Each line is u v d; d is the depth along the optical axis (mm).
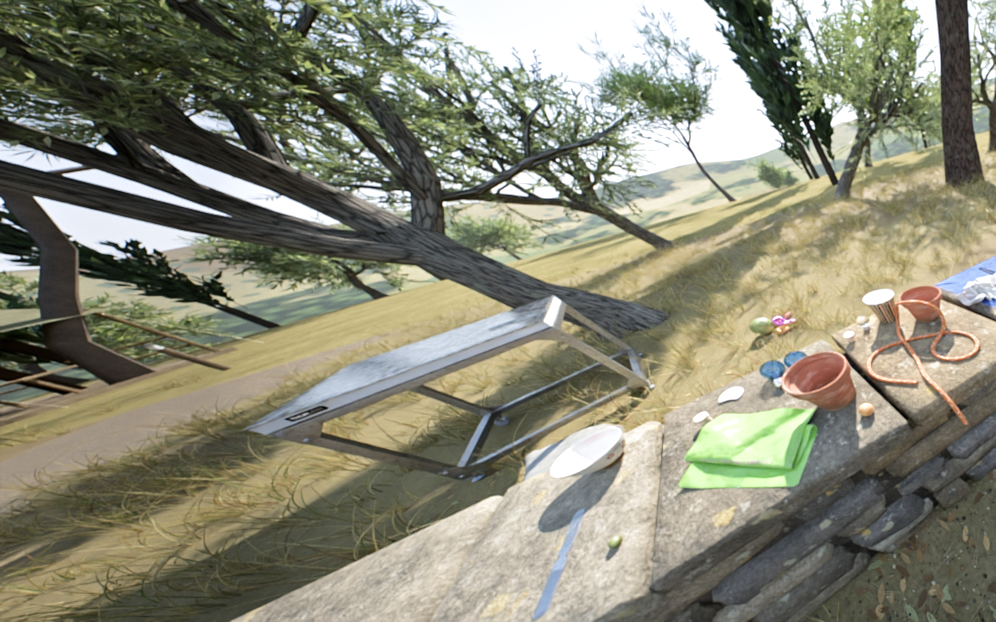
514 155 4840
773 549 594
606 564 452
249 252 13211
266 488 1877
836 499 592
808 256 3927
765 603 633
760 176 42798
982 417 798
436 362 1358
